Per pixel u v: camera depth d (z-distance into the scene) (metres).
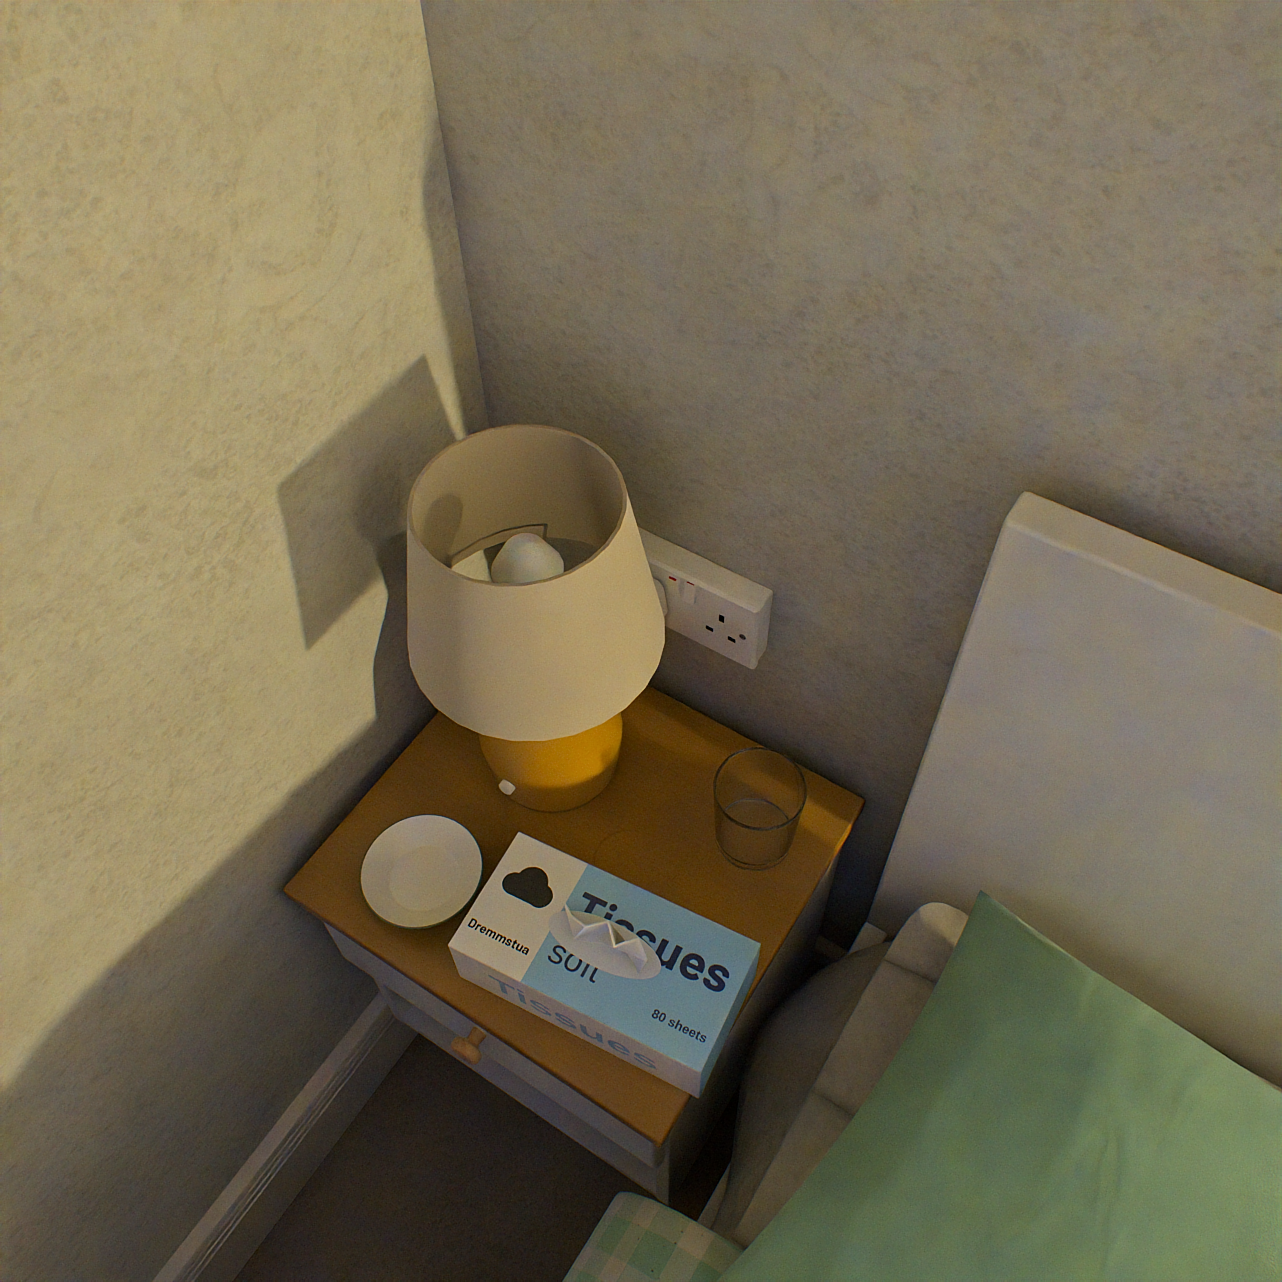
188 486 0.774
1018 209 0.634
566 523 1.005
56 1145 0.975
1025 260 0.652
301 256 0.770
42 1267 1.039
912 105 0.626
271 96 0.693
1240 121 0.544
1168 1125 0.810
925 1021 0.911
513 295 0.914
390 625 1.064
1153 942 0.950
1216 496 0.691
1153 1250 0.754
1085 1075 0.833
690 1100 1.047
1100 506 0.743
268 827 1.038
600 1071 0.965
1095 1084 0.828
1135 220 0.603
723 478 0.929
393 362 0.901
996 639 0.799
